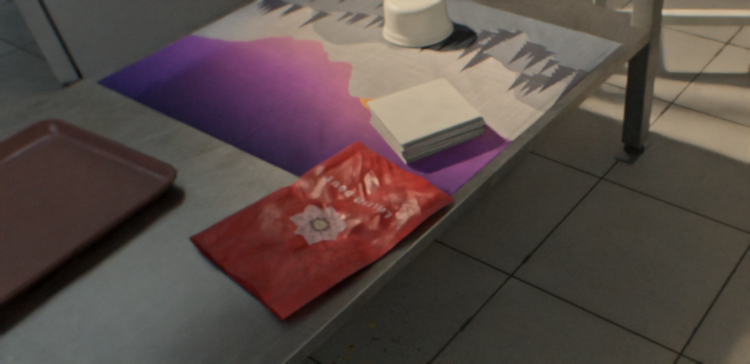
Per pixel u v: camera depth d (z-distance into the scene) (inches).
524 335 42.15
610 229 48.43
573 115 58.35
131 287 31.64
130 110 42.06
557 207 50.25
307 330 29.49
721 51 64.81
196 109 41.80
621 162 53.66
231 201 35.68
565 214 49.69
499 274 45.79
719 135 55.64
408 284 45.46
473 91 42.08
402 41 46.01
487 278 45.57
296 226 33.43
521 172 53.24
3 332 30.03
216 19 50.13
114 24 62.93
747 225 48.21
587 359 40.73
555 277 45.42
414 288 45.19
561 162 53.93
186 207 35.47
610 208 49.97
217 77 44.33
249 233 33.27
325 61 45.26
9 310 30.92
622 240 47.61
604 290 44.47
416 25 45.32
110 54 64.26
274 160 37.93
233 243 32.77
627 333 41.97
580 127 57.10
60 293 31.54
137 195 36.14
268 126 40.25
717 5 71.28
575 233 48.27
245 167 37.65
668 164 53.27
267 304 30.55
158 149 39.12
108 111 42.07
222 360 28.54
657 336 41.72
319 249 32.53
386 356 41.41
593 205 50.26
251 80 43.92
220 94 42.89
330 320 29.87
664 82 61.42
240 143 39.16
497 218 49.65
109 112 41.99
